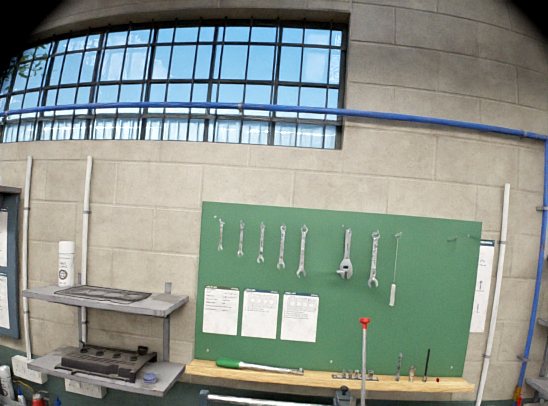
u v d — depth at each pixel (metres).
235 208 1.209
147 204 1.253
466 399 1.238
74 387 1.261
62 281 1.168
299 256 1.207
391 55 1.186
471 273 1.183
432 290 1.193
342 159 1.216
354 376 1.172
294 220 1.202
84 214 1.242
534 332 1.213
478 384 1.233
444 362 1.204
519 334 1.216
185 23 1.291
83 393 1.260
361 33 1.186
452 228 1.179
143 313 1.017
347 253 1.157
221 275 1.223
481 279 1.208
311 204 1.226
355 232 1.194
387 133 1.202
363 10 1.181
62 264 1.165
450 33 1.169
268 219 1.205
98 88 1.303
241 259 1.217
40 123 1.344
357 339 1.213
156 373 1.152
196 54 1.276
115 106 1.195
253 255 1.214
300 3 1.190
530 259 1.200
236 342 1.233
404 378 1.190
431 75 1.183
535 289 1.169
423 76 1.185
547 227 1.190
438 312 1.196
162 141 1.241
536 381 1.168
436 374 1.207
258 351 1.231
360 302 1.206
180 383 1.284
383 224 1.189
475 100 1.180
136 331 1.280
